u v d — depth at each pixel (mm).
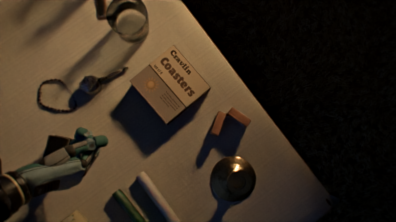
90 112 1027
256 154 1020
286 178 1016
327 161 1759
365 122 1775
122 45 1041
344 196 1751
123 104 1029
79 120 1025
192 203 1010
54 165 843
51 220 1006
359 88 1786
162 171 1016
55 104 1028
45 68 1035
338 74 1797
